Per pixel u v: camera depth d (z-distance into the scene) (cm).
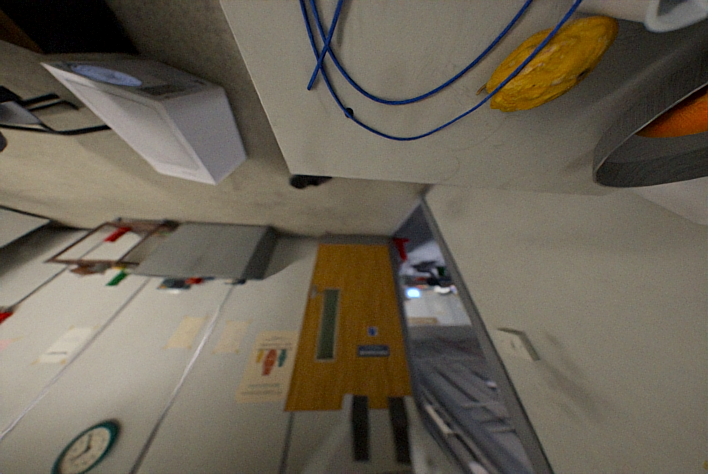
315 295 155.0
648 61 14.5
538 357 44.5
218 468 95.3
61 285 151.9
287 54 14.3
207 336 136.3
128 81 41.0
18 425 98.7
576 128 20.4
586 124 19.9
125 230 164.4
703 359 24.7
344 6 11.9
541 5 11.7
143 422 103.8
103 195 128.8
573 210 40.0
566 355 39.4
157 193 125.6
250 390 117.4
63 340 126.0
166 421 104.9
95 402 107.4
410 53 14.1
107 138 80.9
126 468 92.5
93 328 132.7
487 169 27.1
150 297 152.2
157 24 46.3
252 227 173.8
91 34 41.9
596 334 35.1
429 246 258.8
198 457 97.1
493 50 13.9
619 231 33.1
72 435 98.1
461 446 620.9
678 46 13.6
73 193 126.5
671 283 27.5
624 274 32.1
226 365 125.6
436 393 748.9
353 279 168.1
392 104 17.7
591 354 35.6
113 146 85.3
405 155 24.5
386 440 108.2
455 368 1276.4
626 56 14.2
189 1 42.6
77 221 176.9
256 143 83.0
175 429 103.1
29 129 45.4
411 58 14.4
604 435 33.1
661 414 27.5
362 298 155.3
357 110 18.6
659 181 21.4
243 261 146.1
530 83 12.9
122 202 138.6
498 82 14.1
